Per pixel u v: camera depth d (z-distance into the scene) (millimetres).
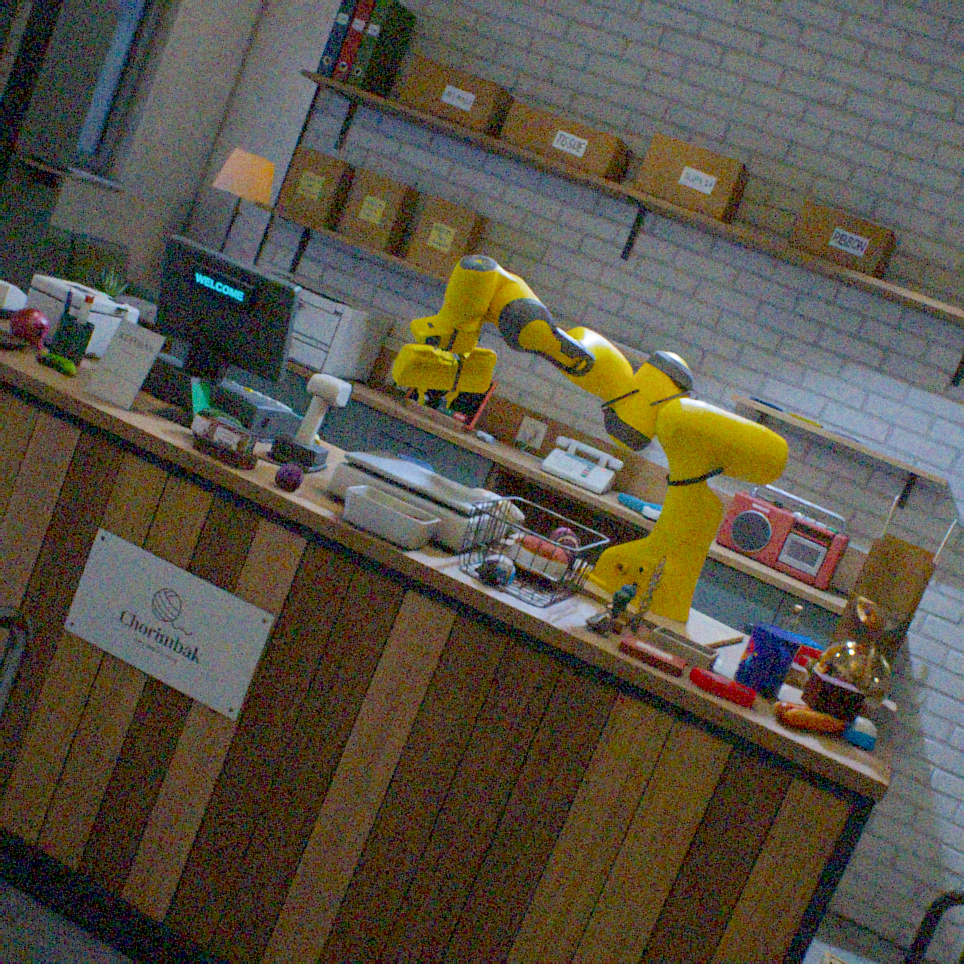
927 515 3894
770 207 4019
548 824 2141
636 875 2093
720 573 3742
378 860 2234
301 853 2279
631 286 4156
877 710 2444
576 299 4213
